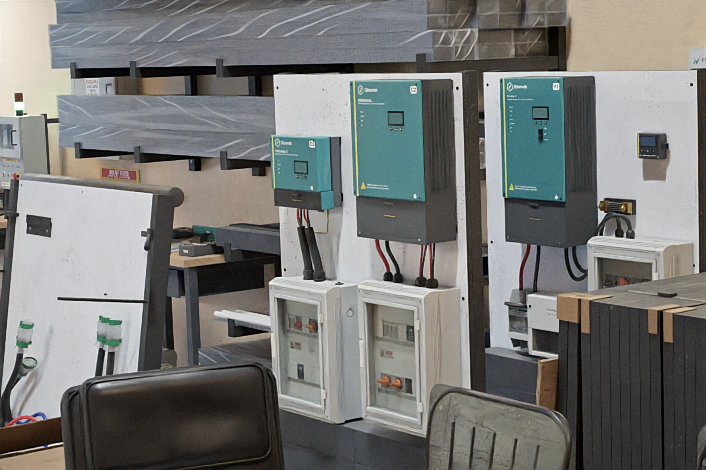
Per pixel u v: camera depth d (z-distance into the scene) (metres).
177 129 7.195
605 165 4.876
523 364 5.116
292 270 5.104
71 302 6.049
